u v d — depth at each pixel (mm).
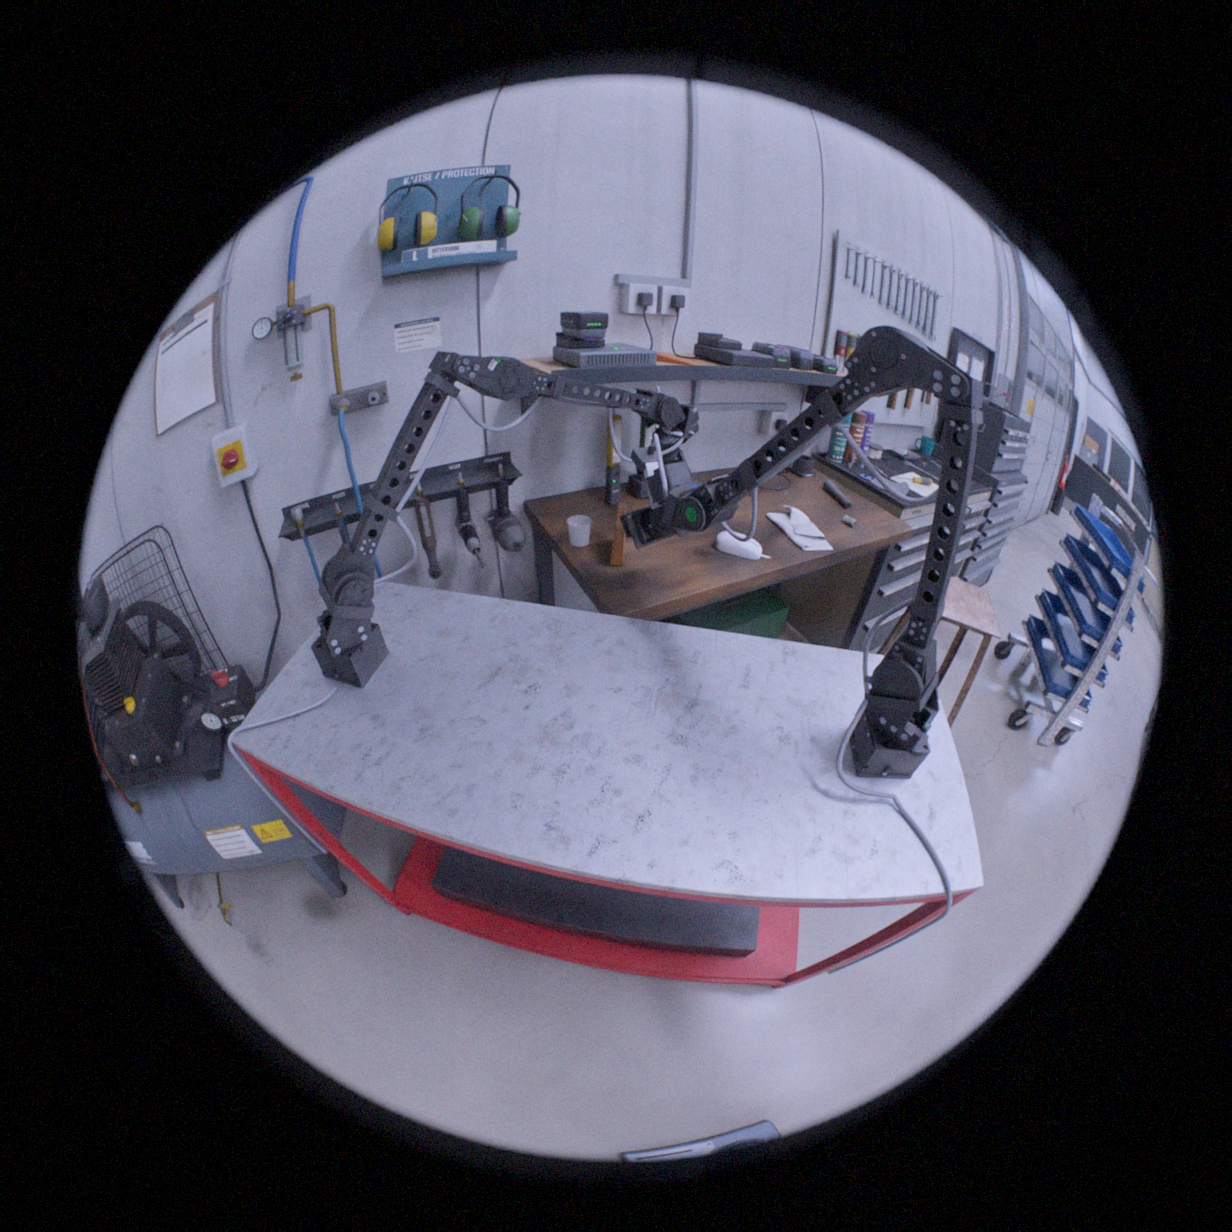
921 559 1590
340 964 956
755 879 479
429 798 545
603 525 1181
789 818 542
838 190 979
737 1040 886
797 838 519
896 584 1619
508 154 651
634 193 850
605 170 775
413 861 1168
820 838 517
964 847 475
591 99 556
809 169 895
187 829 683
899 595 1745
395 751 595
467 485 1078
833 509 1353
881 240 1181
